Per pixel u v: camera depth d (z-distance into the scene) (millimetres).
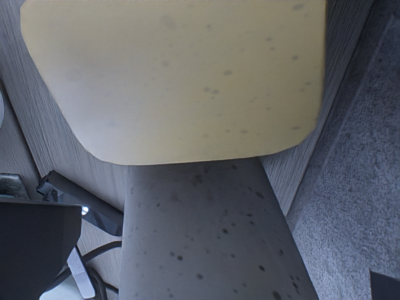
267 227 112
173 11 72
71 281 267
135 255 114
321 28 67
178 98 87
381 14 107
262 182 133
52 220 76
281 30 69
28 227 68
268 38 71
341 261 137
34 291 69
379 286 62
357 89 121
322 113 136
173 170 135
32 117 182
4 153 213
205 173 130
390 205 106
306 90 76
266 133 87
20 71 162
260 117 85
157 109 91
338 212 138
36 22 82
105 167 196
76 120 102
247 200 120
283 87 77
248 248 103
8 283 61
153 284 100
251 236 107
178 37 76
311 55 71
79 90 94
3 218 61
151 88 87
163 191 128
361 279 124
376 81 111
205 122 90
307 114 81
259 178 134
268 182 138
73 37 83
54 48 86
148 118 94
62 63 89
